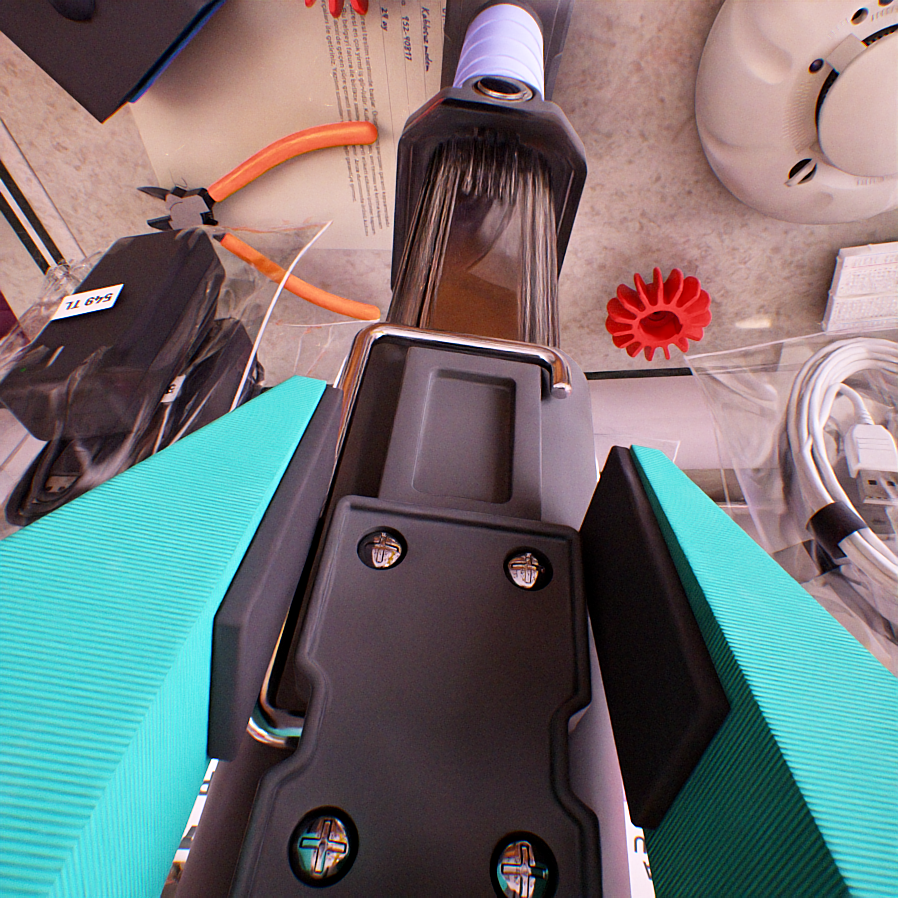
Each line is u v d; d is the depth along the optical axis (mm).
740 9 267
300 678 55
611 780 60
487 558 65
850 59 251
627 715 51
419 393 82
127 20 268
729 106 283
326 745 51
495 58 204
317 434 58
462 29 263
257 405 58
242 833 52
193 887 51
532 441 78
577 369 98
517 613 61
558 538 67
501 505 71
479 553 65
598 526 67
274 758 55
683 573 51
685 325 369
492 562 64
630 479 62
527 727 54
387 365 90
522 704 55
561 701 56
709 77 286
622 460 65
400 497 70
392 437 76
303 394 62
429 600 61
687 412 462
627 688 52
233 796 55
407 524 66
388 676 55
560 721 53
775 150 287
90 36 274
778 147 285
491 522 66
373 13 306
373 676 55
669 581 50
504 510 71
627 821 253
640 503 59
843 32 253
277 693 56
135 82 286
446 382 87
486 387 87
